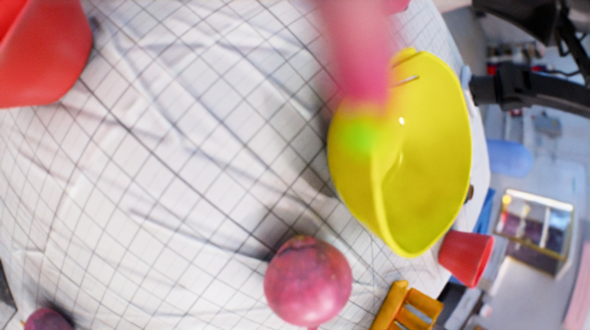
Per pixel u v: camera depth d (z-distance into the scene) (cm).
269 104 15.0
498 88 20.3
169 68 11.4
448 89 12.9
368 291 24.7
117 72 9.8
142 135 11.8
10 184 6.1
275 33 13.7
